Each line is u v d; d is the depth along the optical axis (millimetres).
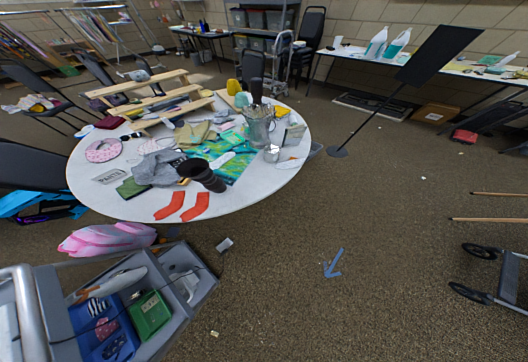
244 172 666
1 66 1396
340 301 882
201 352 767
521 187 1350
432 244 1067
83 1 3017
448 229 1130
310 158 1598
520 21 1286
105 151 758
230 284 942
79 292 391
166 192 607
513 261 808
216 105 1060
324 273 969
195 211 547
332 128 1967
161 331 507
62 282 965
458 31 637
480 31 588
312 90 2708
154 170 638
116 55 3979
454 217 1187
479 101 1721
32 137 1959
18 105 1470
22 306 257
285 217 1212
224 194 596
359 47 2002
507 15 1300
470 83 1713
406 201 1283
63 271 1003
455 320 824
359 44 2035
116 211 558
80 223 1211
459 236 1097
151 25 3999
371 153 1659
